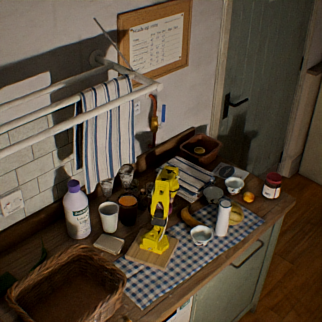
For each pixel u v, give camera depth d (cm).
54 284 147.3
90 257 148.1
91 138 139.0
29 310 140.1
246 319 239.4
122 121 147.1
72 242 167.1
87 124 133.6
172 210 183.0
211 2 188.2
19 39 130.3
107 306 132.4
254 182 198.9
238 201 188.1
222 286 182.5
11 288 132.6
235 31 211.7
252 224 176.1
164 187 157.3
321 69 294.1
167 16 170.5
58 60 144.7
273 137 302.4
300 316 240.3
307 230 297.7
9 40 128.0
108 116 138.7
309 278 263.1
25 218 164.4
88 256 148.4
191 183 187.1
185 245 166.7
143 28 164.1
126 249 164.9
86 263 150.8
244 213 181.5
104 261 142.9
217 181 199.1
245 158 284.0
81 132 140.5
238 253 166.0
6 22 124.5
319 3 260.4
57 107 125.1
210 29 196.3
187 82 201.8
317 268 269.6
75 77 139.3
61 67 146.9
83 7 141.9
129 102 143.2
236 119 251.8
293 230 297.8
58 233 170.7
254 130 275.4
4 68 131.2
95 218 178.2
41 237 166.6
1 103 136.0
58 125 115.4
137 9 158.7
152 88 135.1
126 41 161.0
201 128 228.2
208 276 154.8
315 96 314.9
